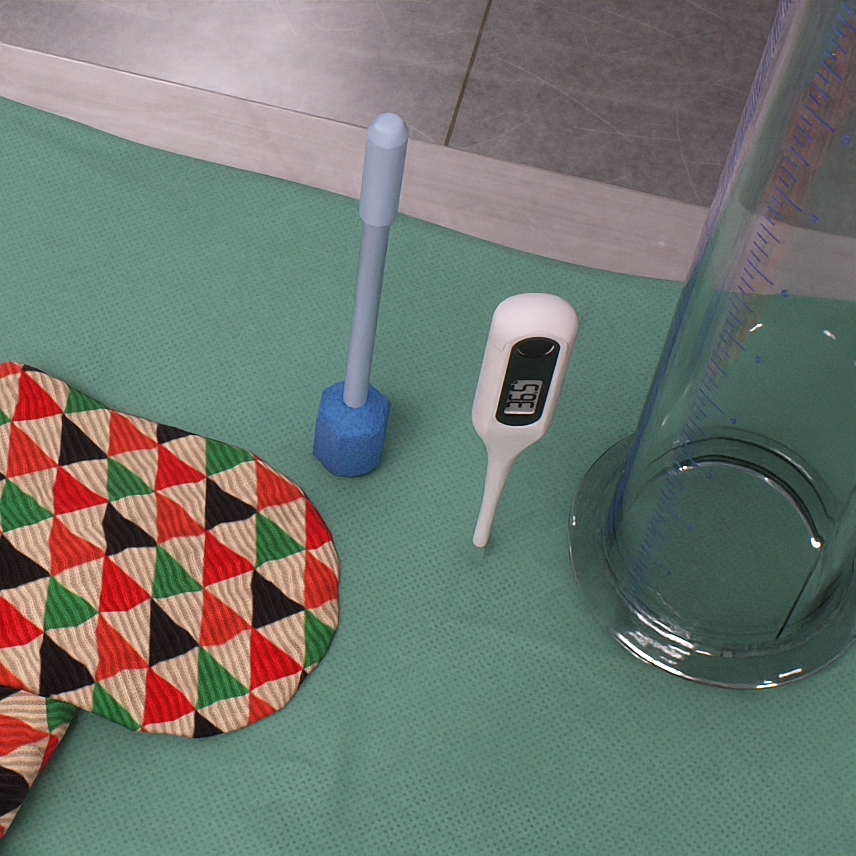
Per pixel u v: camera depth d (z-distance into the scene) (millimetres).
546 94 1819
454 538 587
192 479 595
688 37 1849
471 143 1792
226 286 638
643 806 542
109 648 559
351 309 631
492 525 589
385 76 1837
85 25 1883
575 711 557
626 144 1785
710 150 1779
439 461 601
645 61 1836
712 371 478
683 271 636
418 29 1866
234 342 626
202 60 1855
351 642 571
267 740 556
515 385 502
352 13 1879
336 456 586
